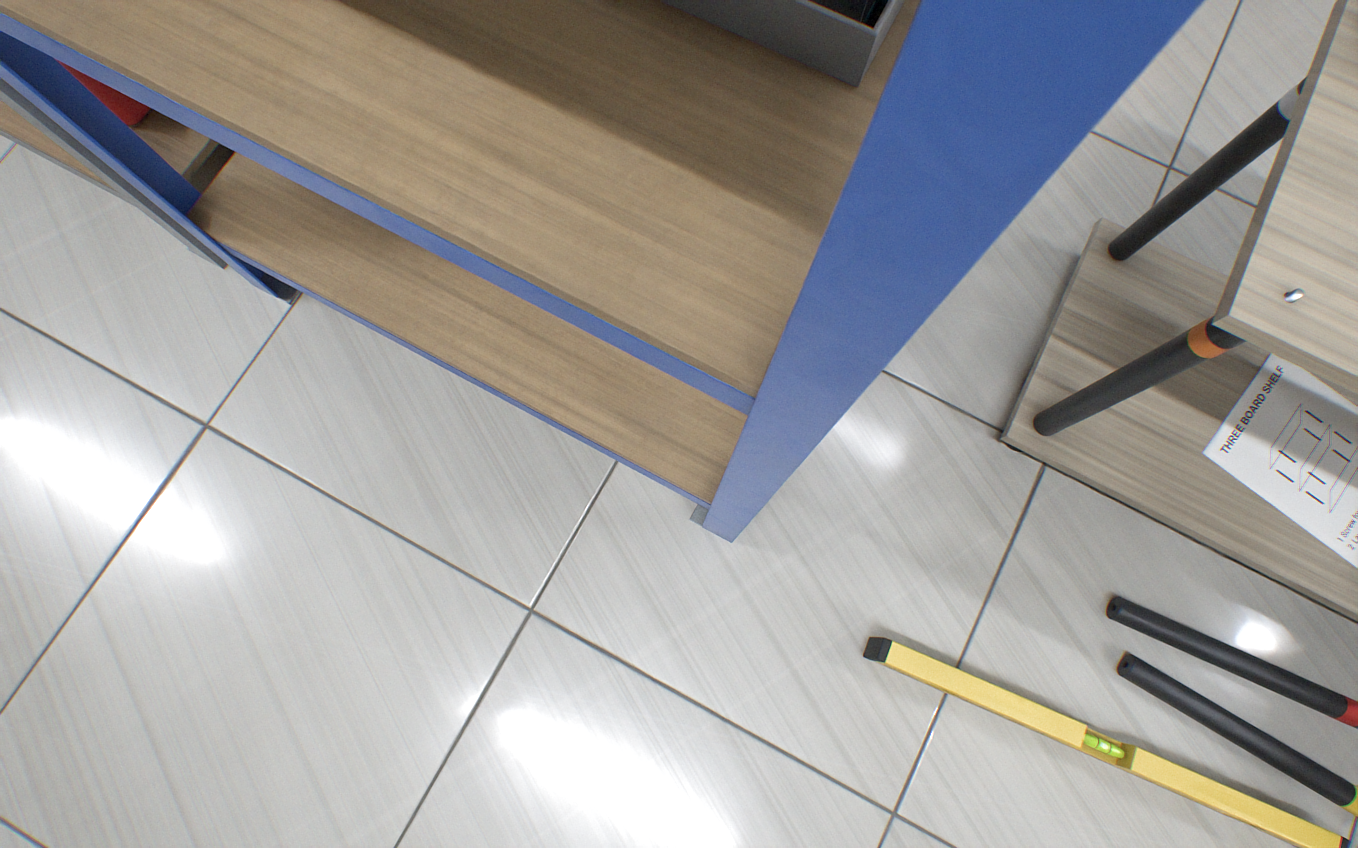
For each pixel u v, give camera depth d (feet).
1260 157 2.948
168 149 2.430
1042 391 2.491
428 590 2.501
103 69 1.273
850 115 1.213
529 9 1.252
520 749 2.385
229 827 2.317
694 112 1.209
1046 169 0.448
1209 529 2.391
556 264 1.142
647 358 1.217
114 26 1.231
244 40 1.228
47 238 2.777
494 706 2.415
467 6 1.251
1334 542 2.386
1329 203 1.544
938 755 2.401
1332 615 2.528
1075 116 0.406
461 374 2.277
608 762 2.381
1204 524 2.394
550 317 2.243
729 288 1.137
